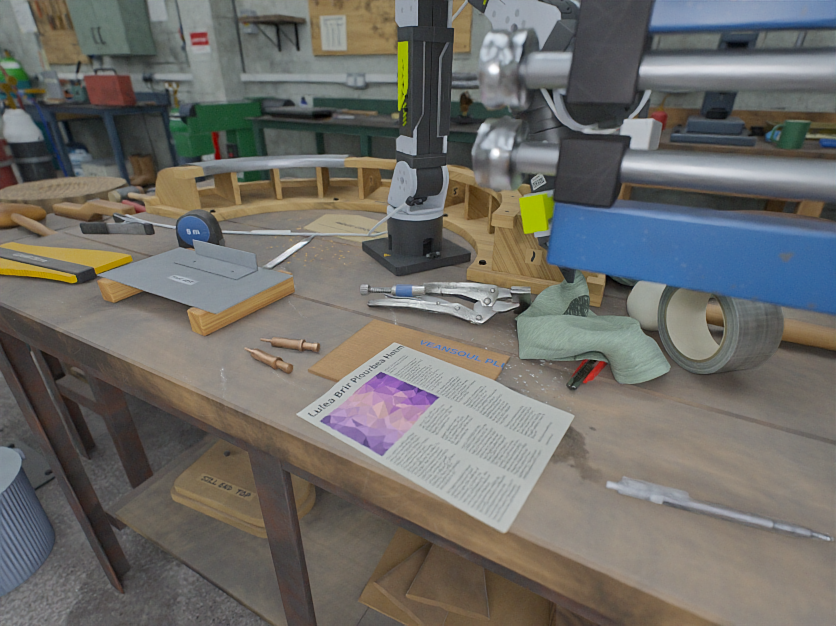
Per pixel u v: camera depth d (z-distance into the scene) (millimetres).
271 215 1010
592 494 338
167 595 1112
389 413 414
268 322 572
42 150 3123
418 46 594
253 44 3472
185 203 967
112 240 853
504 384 458
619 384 462
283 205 1037
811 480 351
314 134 3541
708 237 284
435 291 580
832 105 2094
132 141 4657
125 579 1146
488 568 382
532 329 476
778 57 239
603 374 475
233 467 1099
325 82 3308
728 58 249
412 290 587
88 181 1708
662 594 274
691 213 289
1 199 1464
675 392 448
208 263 660
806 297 272
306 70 3343
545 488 343
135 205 1255
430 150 672
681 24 249
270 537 564
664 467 362
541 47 401
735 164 267
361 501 433
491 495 336
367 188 1092
